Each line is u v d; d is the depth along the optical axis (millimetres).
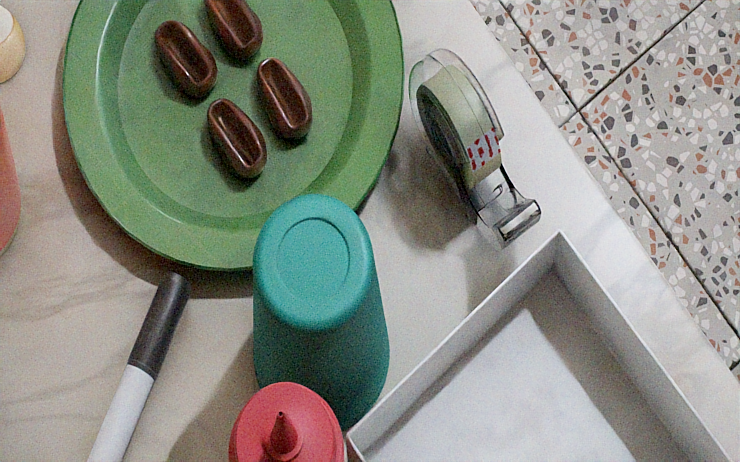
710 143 1919
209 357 932
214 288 944
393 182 962
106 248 952
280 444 730
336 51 980
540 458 912
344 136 961
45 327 939
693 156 1915
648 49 1962
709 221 1891
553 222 953
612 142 1921
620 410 919
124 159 955
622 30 1962
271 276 804
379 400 924
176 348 934
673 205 1897
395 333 935
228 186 957
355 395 880
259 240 810
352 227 810
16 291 945
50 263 950
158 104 972
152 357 916
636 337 883
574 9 1971
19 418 924
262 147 949
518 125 971
